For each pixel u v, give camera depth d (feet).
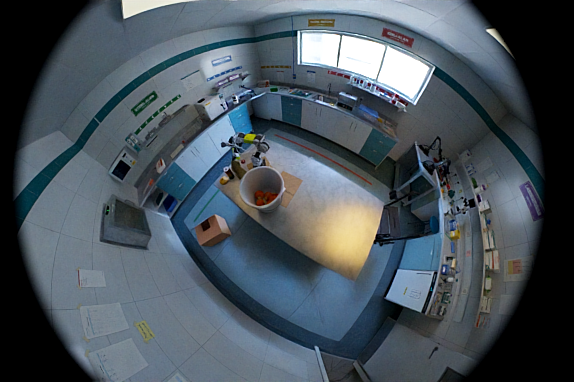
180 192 6.032
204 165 6.920
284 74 6.950
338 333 2.626
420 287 1.580
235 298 4.063
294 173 3.620
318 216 2.969
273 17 2.558
